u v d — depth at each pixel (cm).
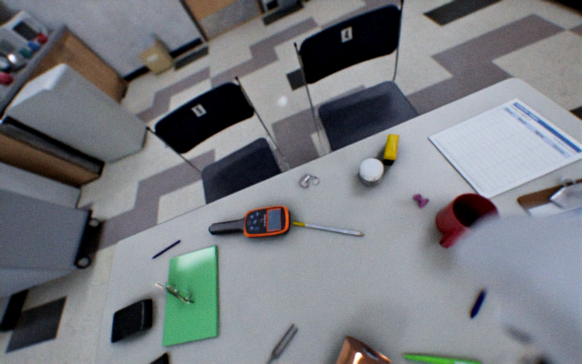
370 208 53.6
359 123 103.2
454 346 37.2
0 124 157.2
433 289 42.1
